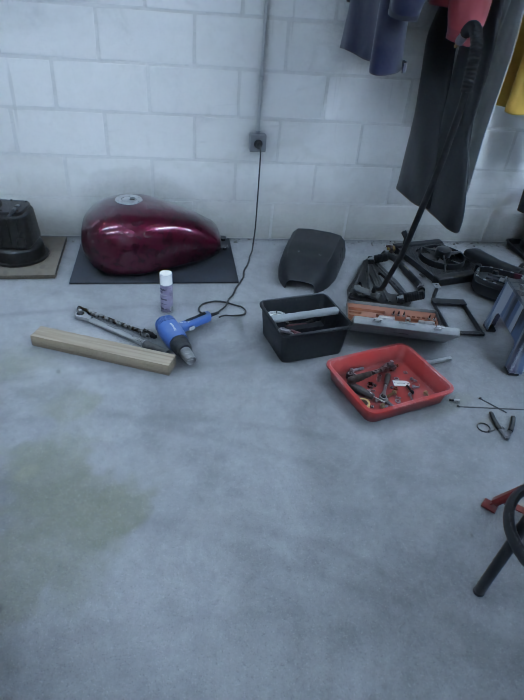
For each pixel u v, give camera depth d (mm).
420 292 2315
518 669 1140
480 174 2769
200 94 2383
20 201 2369
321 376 1911
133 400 1739
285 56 2337
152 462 1532
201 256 2453
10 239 2312
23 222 2297
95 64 2266
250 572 1277
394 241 2925
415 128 2336
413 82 2464
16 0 2104
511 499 1175
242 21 2238
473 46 1504
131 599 1204
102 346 1891
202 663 1105
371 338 2132
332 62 2373
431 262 2600
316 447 1626
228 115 2451
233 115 2454
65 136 2418
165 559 1289
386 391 1863
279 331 1884
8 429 1597
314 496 1475
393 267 2082
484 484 1553
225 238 2574
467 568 1327
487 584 1235
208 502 1433
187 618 1178
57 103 2336
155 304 2225
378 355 1970
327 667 1116
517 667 1143
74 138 2427
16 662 1082
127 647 1120
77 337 1924
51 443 1564
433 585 1283
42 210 2603
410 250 2747
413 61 2410
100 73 2288
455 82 2123
